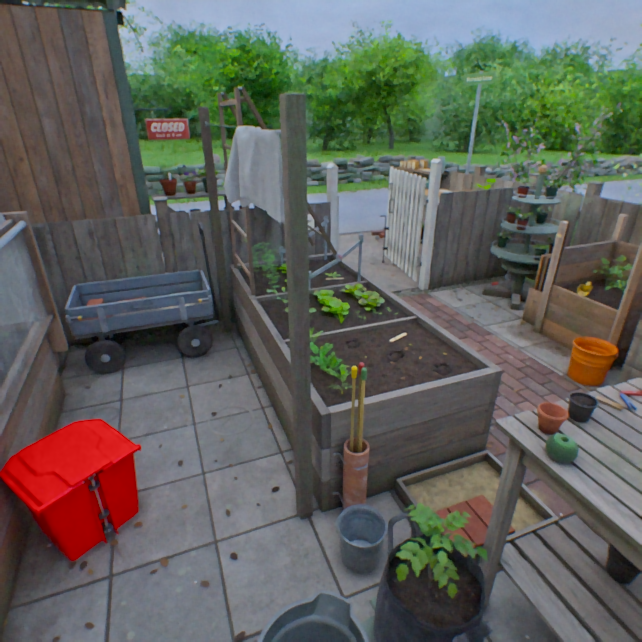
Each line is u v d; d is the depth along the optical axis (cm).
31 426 205.1
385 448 187.6
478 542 166.3
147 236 312.3
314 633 130.7
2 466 167.8
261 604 154.6
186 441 232.3
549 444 108.9
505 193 414.4
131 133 295.9
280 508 192.4
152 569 166.8
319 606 129.0
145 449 226.9
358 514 172.6
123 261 313.4
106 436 180.2
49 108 274.4
